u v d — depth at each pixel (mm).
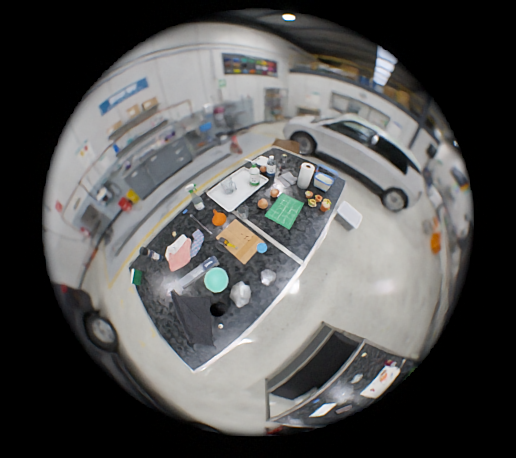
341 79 1880
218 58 1217
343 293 1270
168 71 822
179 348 445
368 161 1706
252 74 2288
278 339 1051
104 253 1541
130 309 1054
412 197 1216
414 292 873
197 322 568
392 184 1530
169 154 2218
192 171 2685
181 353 424
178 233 908
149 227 1900
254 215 970
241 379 703
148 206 2193
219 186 1151
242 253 814
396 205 1725
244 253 814
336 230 1760
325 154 2388
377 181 1809
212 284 691
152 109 1401
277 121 4705
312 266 1509
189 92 1741
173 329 522
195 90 1801
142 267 743
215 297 670
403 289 1022
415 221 1726
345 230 1751
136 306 1116
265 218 953
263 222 936
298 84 3233
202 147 3027
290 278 723
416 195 1102
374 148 2202
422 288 804
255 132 3817
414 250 1339
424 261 1105
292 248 825
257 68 2126
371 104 1938
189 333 514
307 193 1001
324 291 1323
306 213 966
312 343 889
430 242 1278
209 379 651
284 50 1580
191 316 586
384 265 1359
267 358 907
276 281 718
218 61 1319
